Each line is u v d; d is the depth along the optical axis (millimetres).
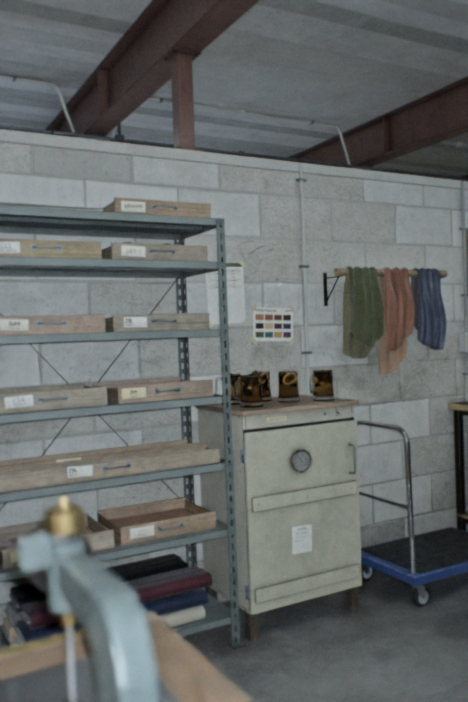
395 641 2825
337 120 5355
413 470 3906
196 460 2778
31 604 2588
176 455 2735
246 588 2847
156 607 2685
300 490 2957
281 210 3460
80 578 724
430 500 3973
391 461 3826
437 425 3997
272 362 3437
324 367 3597
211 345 3268
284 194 3469
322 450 3023
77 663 937
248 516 2839
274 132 5618
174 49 3174
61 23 3561
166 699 835
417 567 3217
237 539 2929
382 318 3526
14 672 919
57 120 5080
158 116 5107
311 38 3850
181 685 868
